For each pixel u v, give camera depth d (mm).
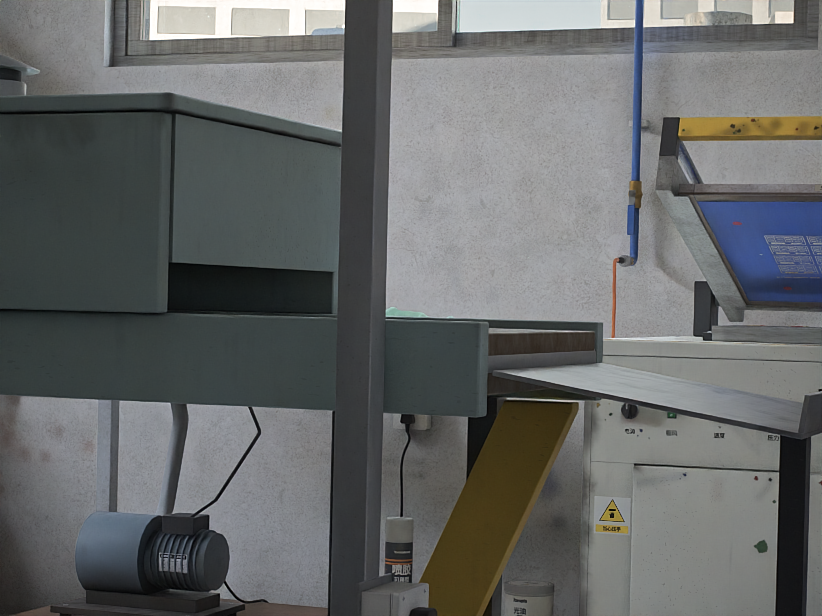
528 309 4786
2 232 2287
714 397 2258
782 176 4559
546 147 4772
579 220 4740
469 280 4843
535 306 4779
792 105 4551
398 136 4915
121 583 4380
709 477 3588
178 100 2223
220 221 2340
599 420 3683
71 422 5258
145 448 5174
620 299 4701
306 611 4590
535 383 2095
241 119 2372
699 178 3930
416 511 4890
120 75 5210
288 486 5020
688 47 4694
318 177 2602
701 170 4630
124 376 2245
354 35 2050
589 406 3690
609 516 3674
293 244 2534
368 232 2042
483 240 4830
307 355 2160
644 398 2085
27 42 5317
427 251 4884
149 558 4363
